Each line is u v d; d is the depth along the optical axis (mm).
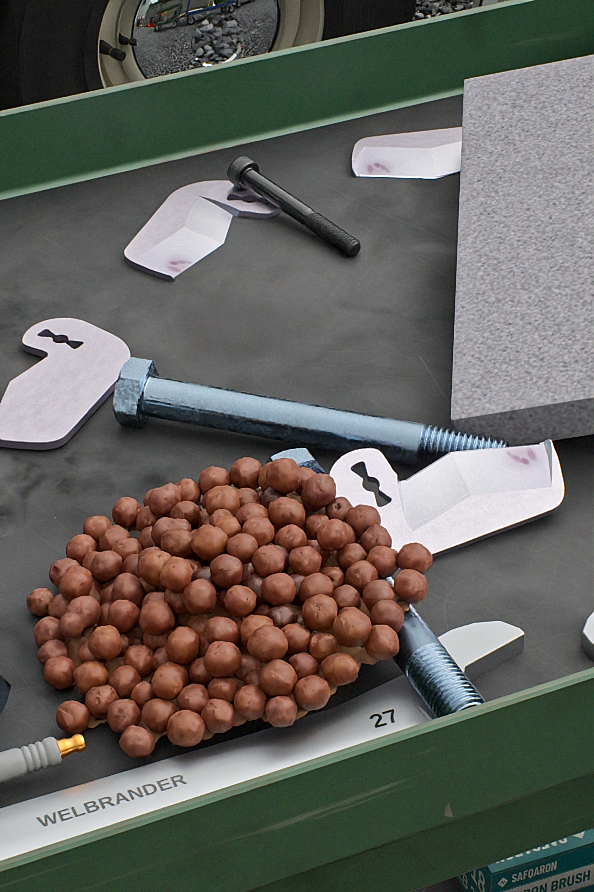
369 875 761
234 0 2383
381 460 815
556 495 811
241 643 738
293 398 876
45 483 836
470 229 926
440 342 905
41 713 738
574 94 984
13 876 634
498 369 850
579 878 1126
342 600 737
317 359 897
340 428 836
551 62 1087
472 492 810
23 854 634
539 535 807
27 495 830
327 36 2463
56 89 2353
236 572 736
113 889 653
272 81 1029
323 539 751
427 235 971
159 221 978
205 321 920
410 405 871
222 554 741
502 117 985
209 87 1017
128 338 911
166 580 735
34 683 749
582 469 837
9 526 816
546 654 756
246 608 731
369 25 2468
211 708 710
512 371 847
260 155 1028
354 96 1051
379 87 1054
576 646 759
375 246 964
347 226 978
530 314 871
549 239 906
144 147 1020
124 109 1005
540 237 909
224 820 657
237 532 758
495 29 1064
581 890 1132
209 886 670
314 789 666
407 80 1059
